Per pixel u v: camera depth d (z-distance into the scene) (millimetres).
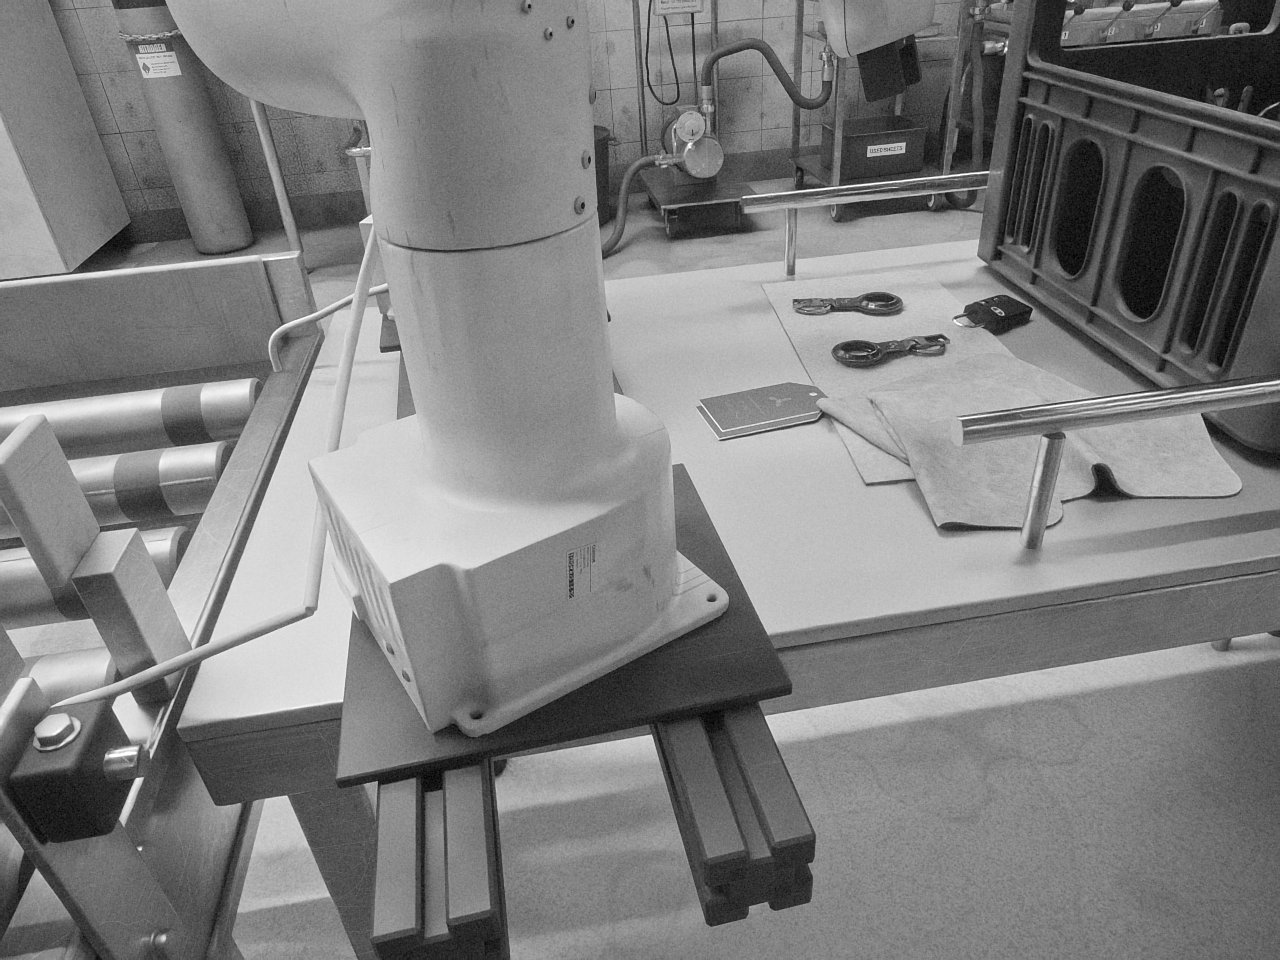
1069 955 930
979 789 1109
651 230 3165
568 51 270
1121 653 494
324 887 1048
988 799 1096
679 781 324
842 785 1126
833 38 437
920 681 479
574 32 271
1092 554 481
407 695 358
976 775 1127
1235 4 3588
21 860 358
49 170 2772
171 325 778
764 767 325
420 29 249
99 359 784
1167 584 470
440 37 249
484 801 321
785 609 458
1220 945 930
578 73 279
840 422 616
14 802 293
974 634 467
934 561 484
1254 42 783
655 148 3523
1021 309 739
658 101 3218
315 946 987
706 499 548
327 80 284
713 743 345
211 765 429
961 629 463
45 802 296
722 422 624
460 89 256
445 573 310
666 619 380
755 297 829
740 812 318
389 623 326
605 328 335
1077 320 704
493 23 250
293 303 797
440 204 276
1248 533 489
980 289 813
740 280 869
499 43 253
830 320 767
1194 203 571
